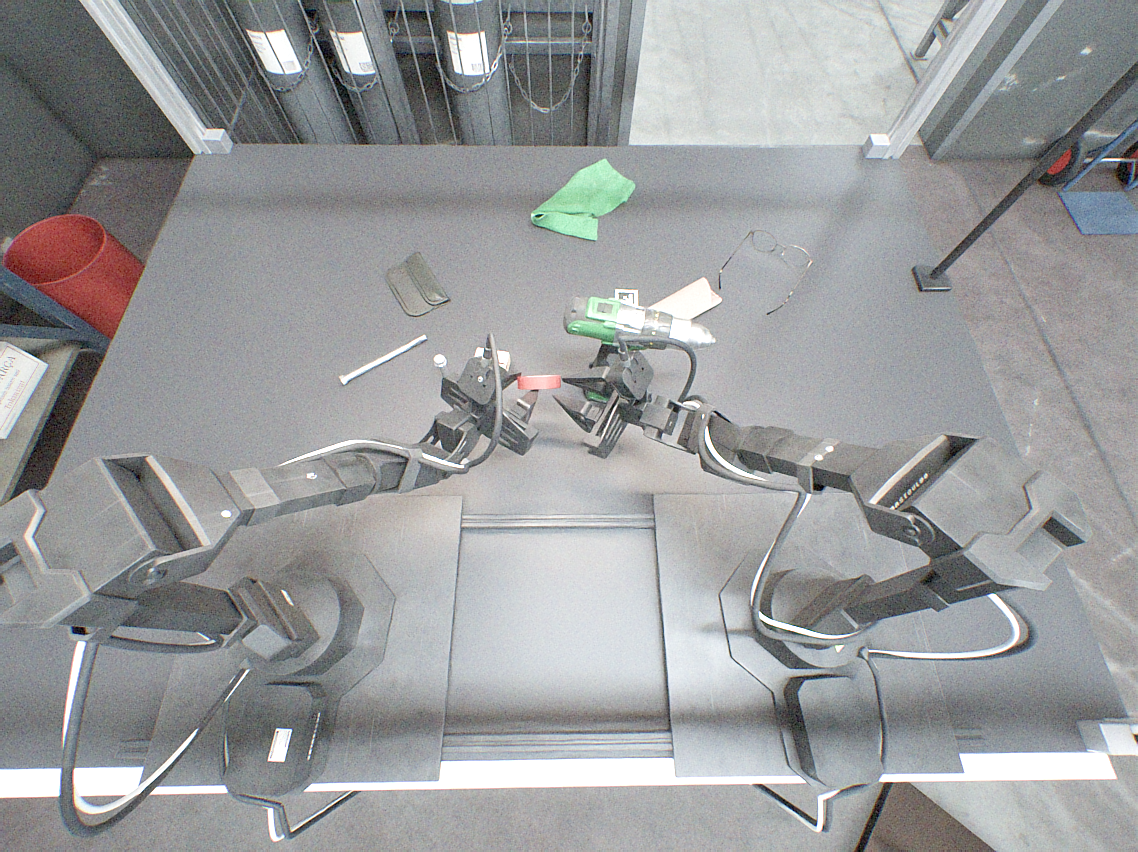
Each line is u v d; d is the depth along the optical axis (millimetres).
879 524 369
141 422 860
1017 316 1906
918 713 671
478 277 1004
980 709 698
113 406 872
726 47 2605
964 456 355
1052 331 1879
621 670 711
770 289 1002
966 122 2107
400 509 776
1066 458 1664
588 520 783
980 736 670
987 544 321
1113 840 1239
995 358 1825
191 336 934
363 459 507
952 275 1986
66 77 1884
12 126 1847
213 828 1220
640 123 2343
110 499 328
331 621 632
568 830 1229
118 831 1215
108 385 889
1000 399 1754
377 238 1043
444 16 1530
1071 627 745
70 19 1715
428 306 965
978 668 719
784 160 1162
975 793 1274
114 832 1214
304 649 611
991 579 314
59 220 1570
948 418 887
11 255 1510
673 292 995
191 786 626
